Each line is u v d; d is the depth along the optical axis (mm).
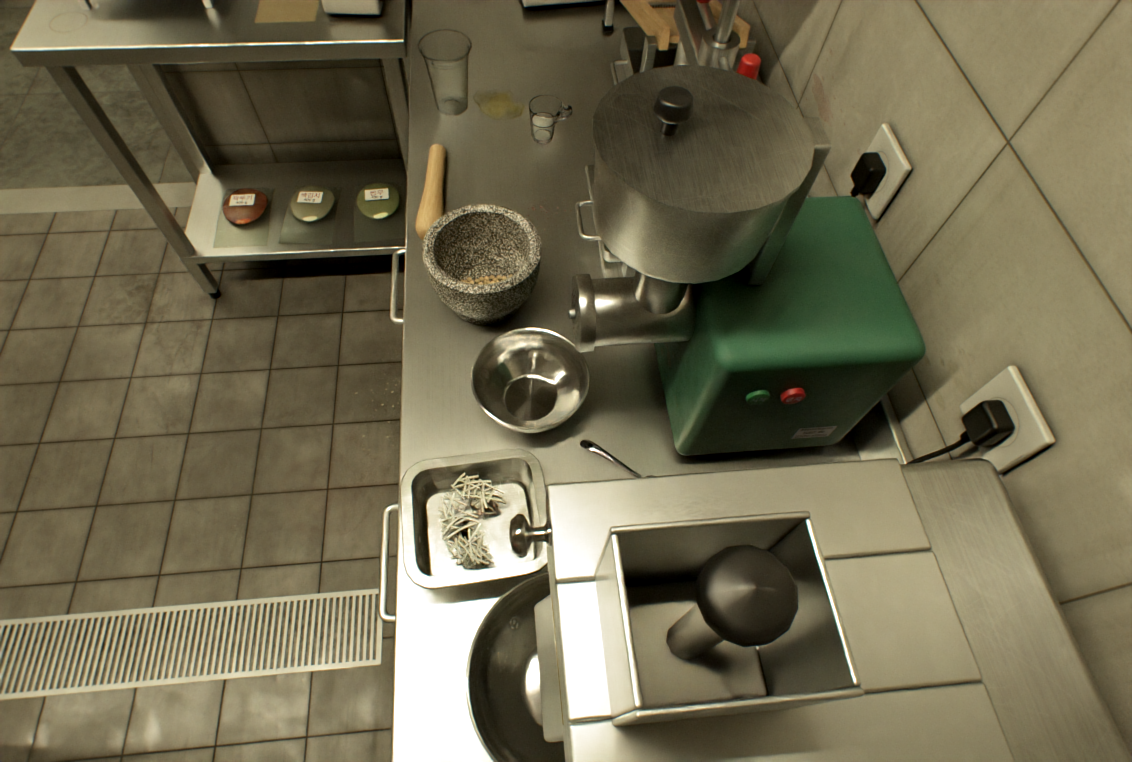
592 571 486
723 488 522
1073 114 547
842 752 431
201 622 1554
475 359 873
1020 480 630
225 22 1340
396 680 731
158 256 2111
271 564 1628
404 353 950
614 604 387
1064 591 587
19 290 2025
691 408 762
